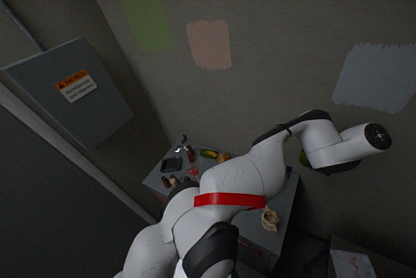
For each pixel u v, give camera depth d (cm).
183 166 123.2
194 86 95.9
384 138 40.5
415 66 48.2
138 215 150.5
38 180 84.8
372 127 41.2
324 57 57.2
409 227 90.2
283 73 67.3
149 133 138.9
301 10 51.8
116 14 87.7
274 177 34.8
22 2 67.2
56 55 72.5
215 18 65.5
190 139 139.5
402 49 47.2
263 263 107.8
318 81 63.1
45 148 84.2
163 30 80.5
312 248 149.4
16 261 84.9
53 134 84.3
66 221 100.5
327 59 57.1
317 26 52.6
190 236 31.2
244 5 58.0
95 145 95.1
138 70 110.5
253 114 89.0
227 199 31.0
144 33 87.2
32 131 78.7
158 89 114.1
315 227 138.9
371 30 47.6
